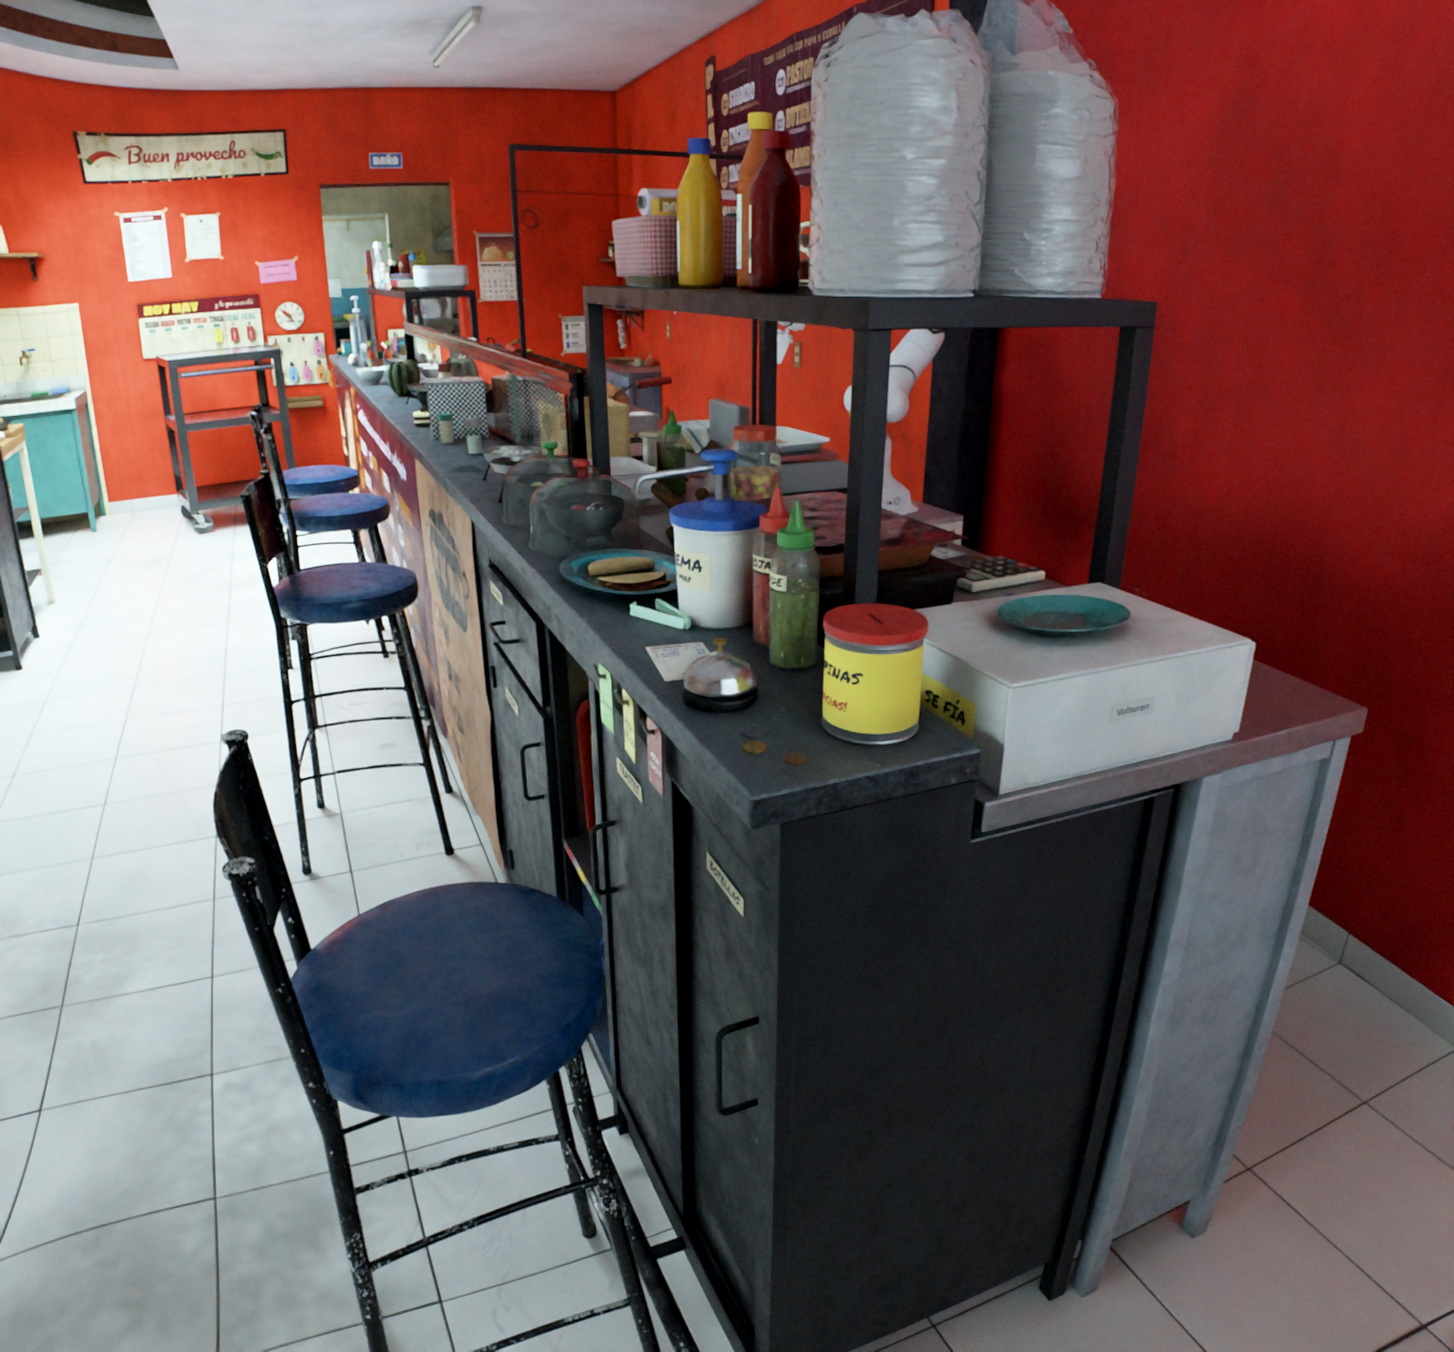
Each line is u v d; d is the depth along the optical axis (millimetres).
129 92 5944
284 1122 1882
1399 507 2030
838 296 1226
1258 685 1356
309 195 6602
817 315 1213
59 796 3057
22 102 5777
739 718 1094
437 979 1139
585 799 1872
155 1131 1834
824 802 966
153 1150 1790
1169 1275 1567
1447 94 1803
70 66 5488
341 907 2545
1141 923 1268
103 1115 1860
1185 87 2372
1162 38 2407
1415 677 2048
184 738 3458
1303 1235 1618
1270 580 2398
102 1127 1831
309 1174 1768
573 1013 1101
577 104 7084
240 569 5426
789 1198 1179
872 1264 1319
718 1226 1461
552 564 1668
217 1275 1555
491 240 7187
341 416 5876
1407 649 2059
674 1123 1519
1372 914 2216
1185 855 1229
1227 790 1238
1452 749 1978
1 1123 1828
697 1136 1485
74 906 2512
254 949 900
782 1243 1204
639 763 1395
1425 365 1913
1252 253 2287
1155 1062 1361
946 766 1013
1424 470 1957
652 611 1395
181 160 6193
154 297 6424
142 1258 1572
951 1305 1442
